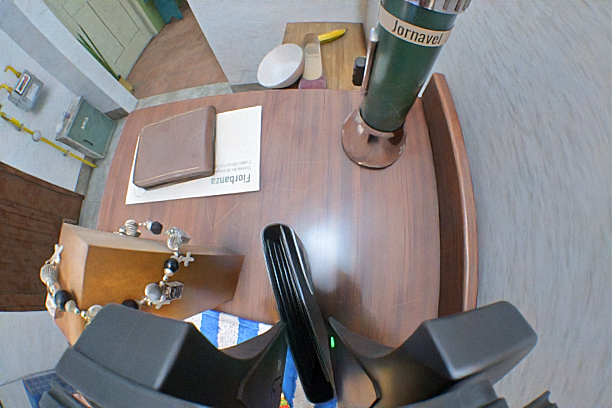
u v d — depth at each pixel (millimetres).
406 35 83
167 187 225
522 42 85
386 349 57
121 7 1044
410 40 84
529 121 99
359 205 208
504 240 129
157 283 81
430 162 215
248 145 230
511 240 121
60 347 663
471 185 161
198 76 1323
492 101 138
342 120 233
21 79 369
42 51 442
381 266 193
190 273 115
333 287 191
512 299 108
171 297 86
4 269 385
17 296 439
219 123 241
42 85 549
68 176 984
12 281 432
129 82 1427
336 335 88
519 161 114
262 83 581
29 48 351
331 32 632
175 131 220
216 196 220
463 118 188
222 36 785
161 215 219
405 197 207
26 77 402
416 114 231
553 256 79
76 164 1051
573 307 54
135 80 1420
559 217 77
